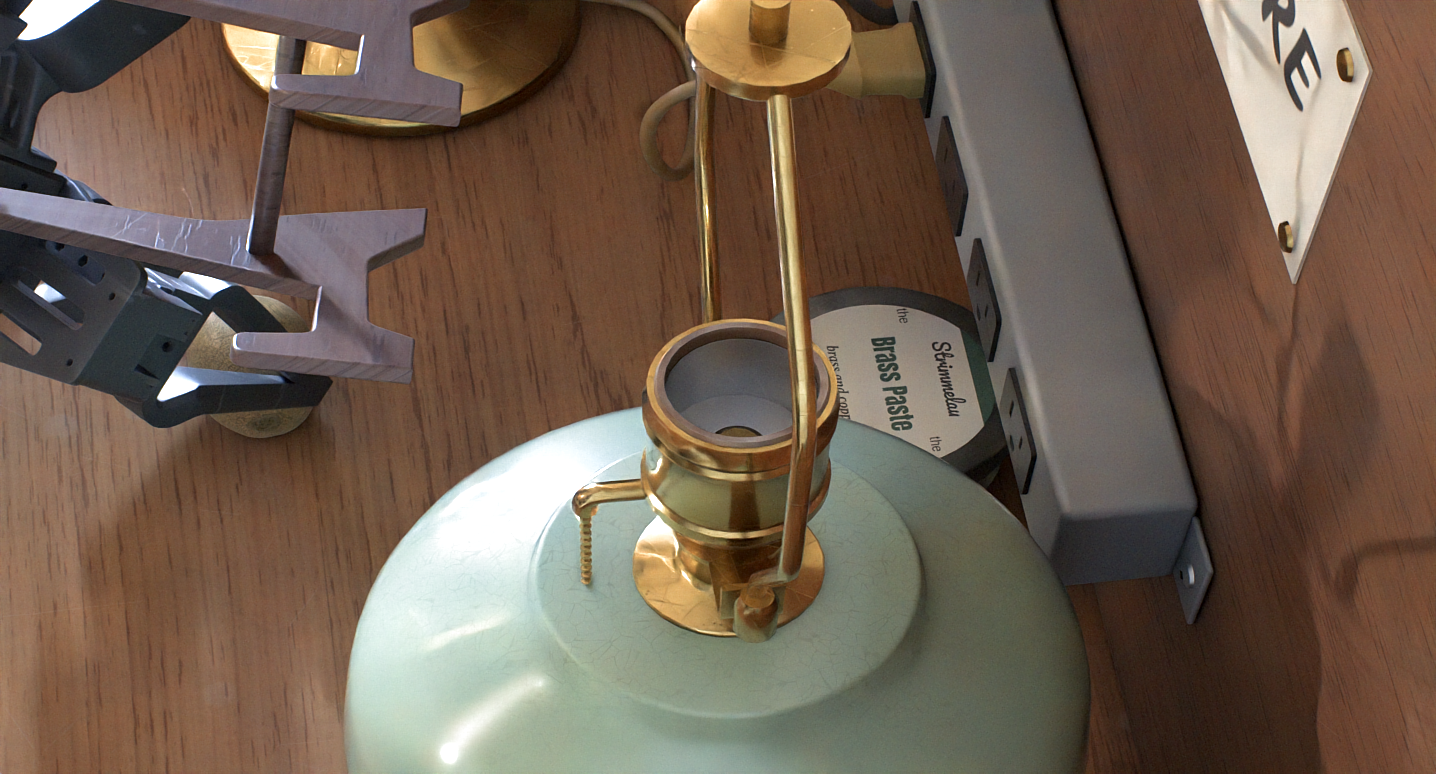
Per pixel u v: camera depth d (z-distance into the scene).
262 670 0.986
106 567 1.005
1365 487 0.705
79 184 0.938
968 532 0.783
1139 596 0.944
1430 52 0.624
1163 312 0.872
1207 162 0.805
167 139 1.106
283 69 0.715
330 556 1.010
